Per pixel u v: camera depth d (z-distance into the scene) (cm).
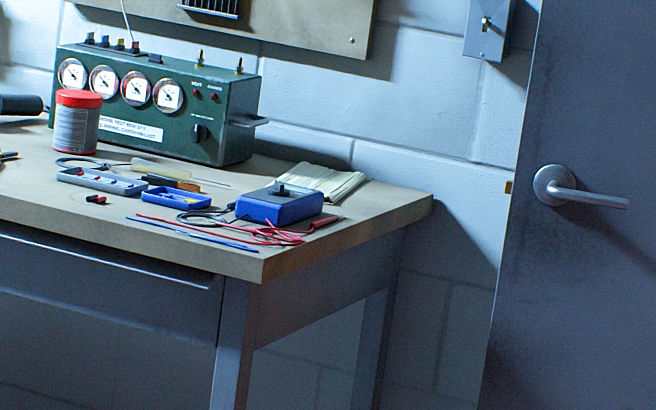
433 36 318.8
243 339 270.2
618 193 288.8
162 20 336.7
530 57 312.3
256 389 342.2
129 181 295.3
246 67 333.9
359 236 294.5
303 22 325.5
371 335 322.9
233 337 270.7
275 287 276.5
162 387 350.3
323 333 335.0
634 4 283.1
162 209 283.9
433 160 321.8
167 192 292.7
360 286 307.9
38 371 361.1
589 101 287.2
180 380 348.5
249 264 264.6
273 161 330.0
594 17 284.7
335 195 305.2
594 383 295.0
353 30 321.9
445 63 318.4
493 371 298.1
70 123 312.0
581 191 284.1
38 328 359.7
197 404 347.7
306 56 328.7
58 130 313.3
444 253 323.4
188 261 268.5
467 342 324.0
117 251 275.9
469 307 322.9
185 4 334.3
